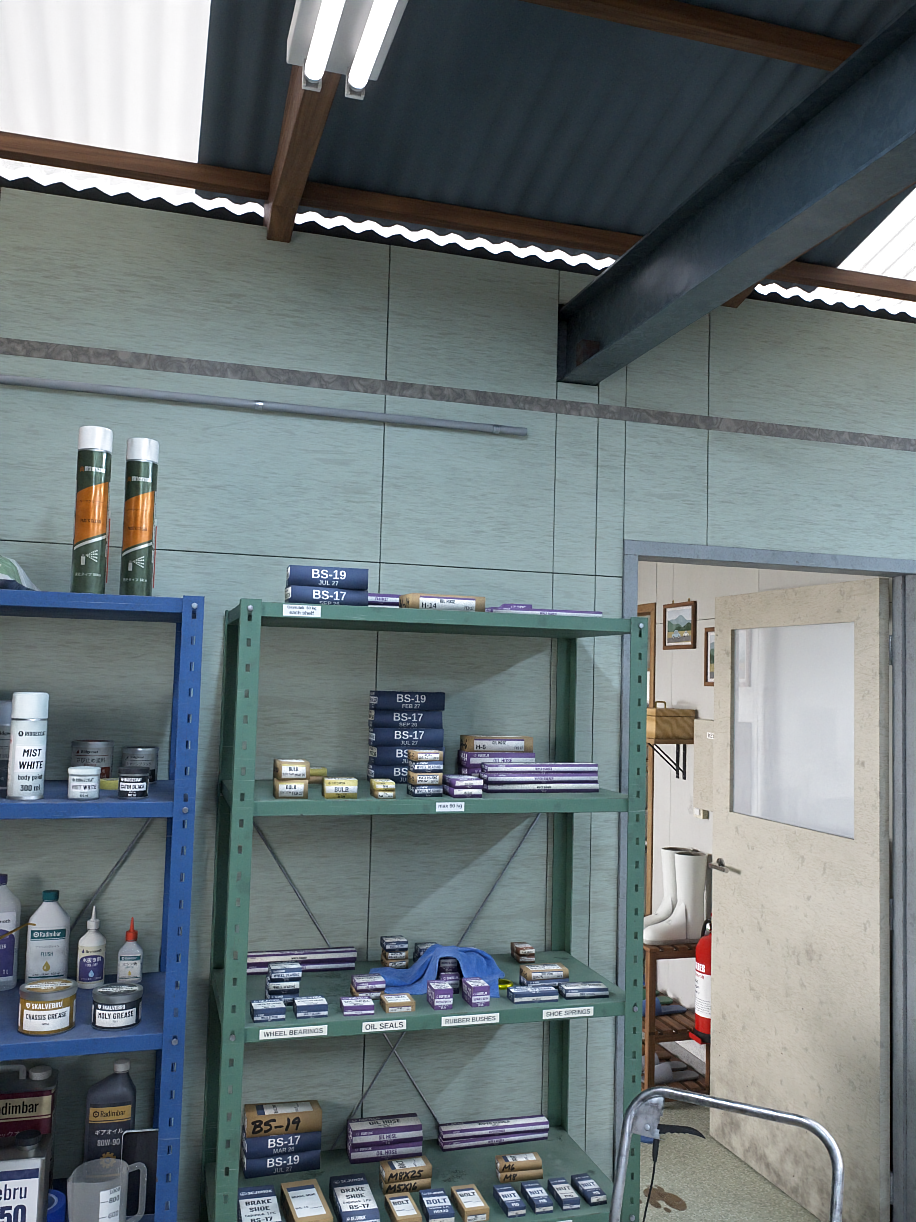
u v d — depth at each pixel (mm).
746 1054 3648
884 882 3077
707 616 4404
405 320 2633
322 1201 2112
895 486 3039
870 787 3127
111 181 2529
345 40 1719
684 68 2296
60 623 2353
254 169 2534
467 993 2187
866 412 3025
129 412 2425
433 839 2573
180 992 1961
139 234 2456
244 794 2019
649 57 2270
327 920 2487
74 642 2359
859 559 2977
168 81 2273
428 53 2238
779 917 3510
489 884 2608
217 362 2490
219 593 2459
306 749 2496
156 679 2406
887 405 3048
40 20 2109
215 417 2482
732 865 3784
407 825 2557
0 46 2157
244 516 2487
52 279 2393
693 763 4458
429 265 2660
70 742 2344
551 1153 2450
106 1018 1956
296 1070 2445
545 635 2546
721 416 2883
